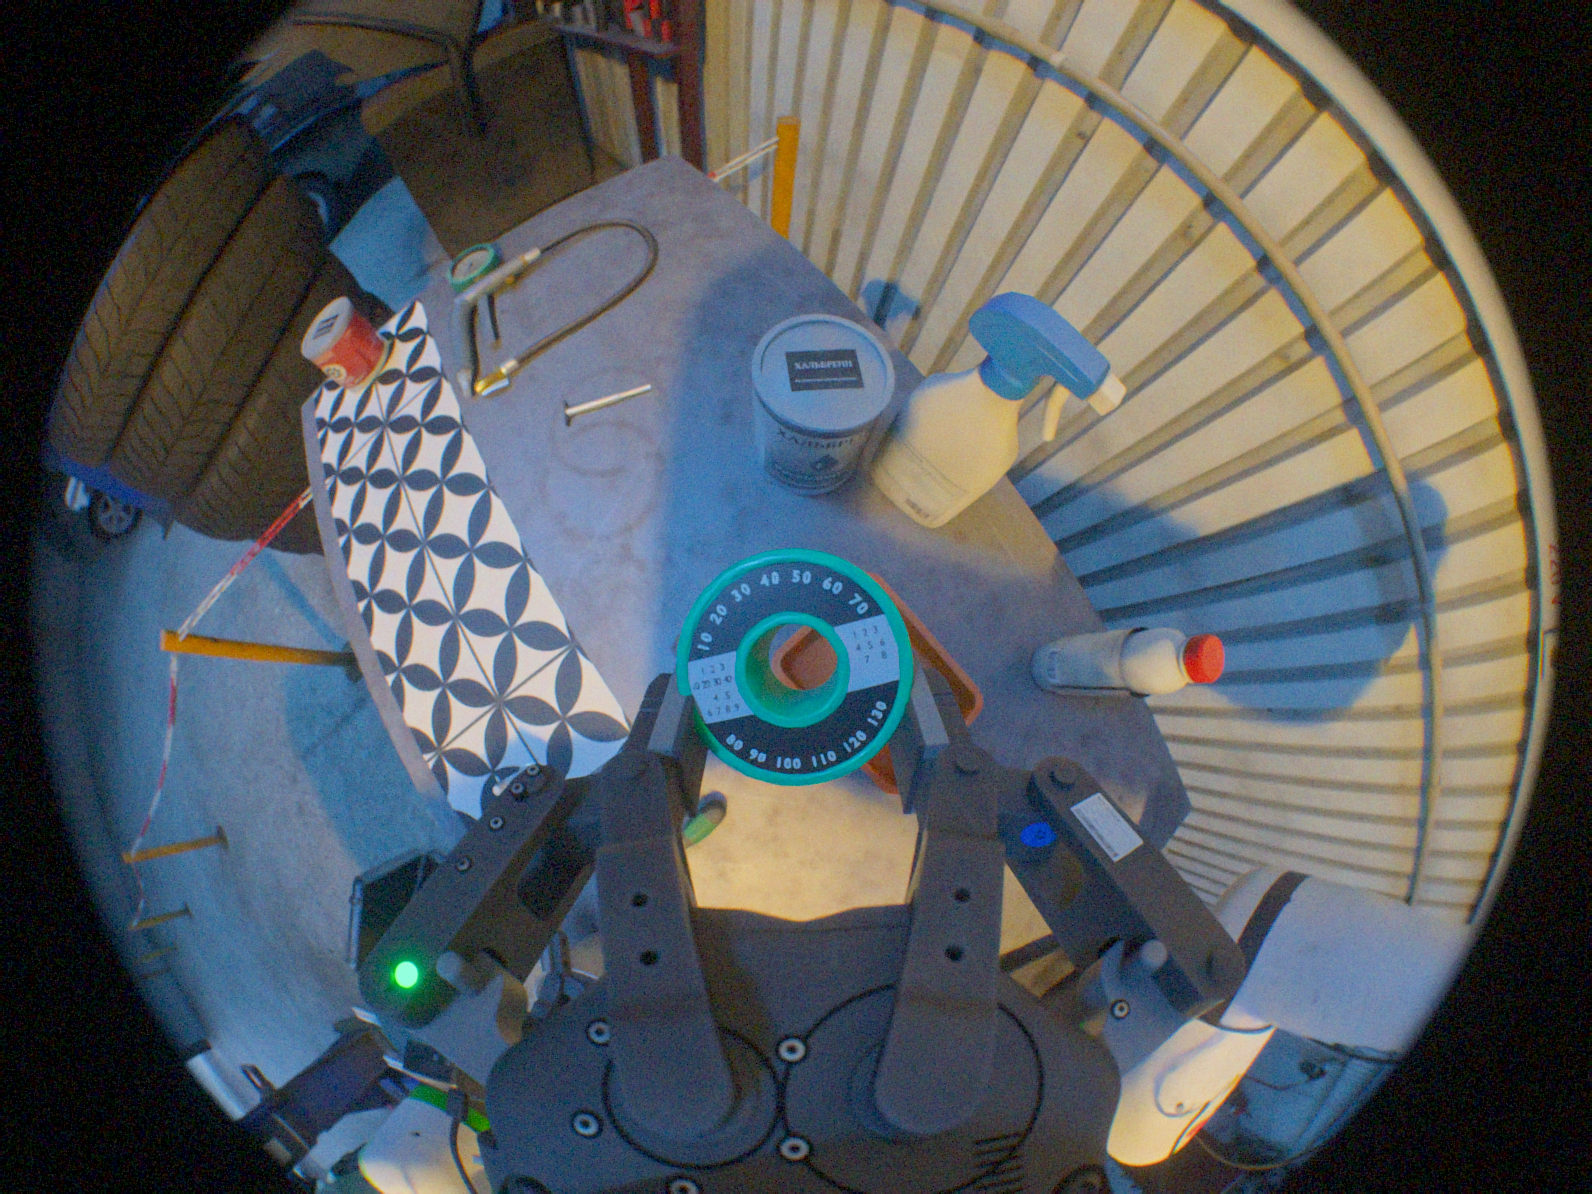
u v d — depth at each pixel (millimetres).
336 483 392
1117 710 424
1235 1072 103
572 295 450
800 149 786
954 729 97
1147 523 724
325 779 1018
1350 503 315
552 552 404
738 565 104
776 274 471
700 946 53
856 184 763
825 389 313
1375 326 163
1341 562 366
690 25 486
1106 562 886
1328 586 395
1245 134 161
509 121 901
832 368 317
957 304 809
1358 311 181
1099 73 248
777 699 117
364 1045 719
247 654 631
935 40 370
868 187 747
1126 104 244
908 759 96
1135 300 496
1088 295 552
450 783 360
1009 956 374
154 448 228
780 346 318
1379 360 180
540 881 76
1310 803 515
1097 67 242
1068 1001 314
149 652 866
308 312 489
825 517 429
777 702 114
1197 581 671
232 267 235
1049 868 77
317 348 312
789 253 478
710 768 387
